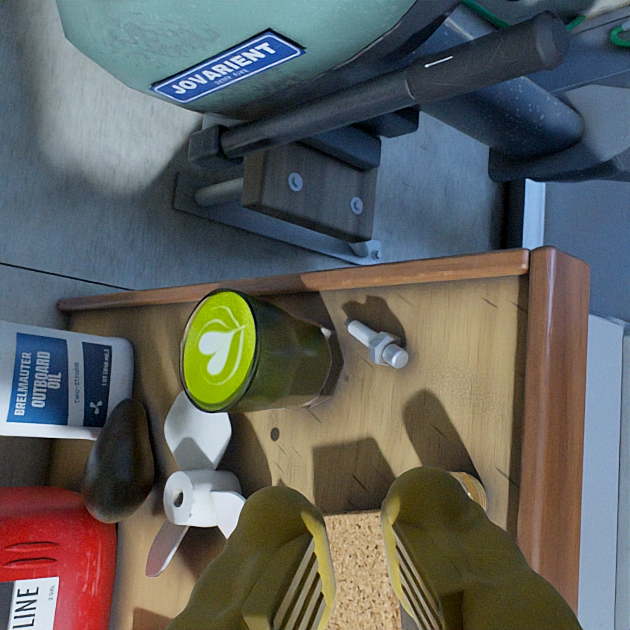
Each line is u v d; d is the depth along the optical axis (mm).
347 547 454
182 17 558
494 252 430
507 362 428
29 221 823
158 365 695
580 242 1371
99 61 671
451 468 443
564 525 397
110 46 624
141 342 724
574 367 413
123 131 911
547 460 388
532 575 135
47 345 663
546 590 130
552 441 392
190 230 976
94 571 659
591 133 994
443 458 449
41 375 654
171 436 596
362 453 496
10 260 806
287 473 545
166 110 957
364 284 505
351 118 608
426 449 459
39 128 836
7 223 806
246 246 1042
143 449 646
